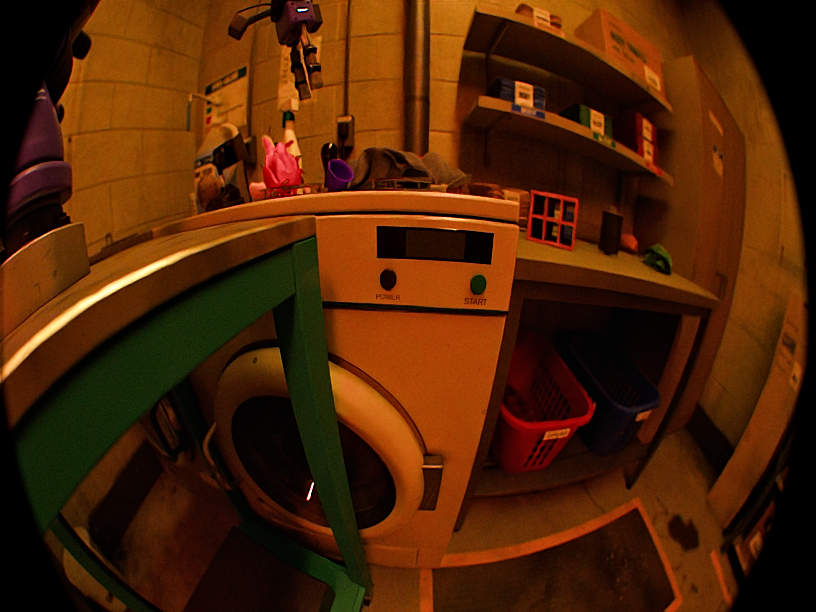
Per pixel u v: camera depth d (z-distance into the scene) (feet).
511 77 2.549
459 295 1.003
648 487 2.233
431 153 1.554
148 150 1.957
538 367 3.410
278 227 0.503
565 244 1.857
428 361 1.136
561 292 1.449
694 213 1.537
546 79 2.467
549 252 1.565
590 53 1.564
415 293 1.013
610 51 1.469
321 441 0.812
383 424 1.122
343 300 1.045
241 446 1.396
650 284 1.235
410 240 0.937
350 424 1.110
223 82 2.609
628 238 2.524
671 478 2.102
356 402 1.087
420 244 0.940
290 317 0.651
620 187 2.773
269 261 0.495
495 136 2.897
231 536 1.396
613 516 2.132
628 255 2.417
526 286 1.458
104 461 1.222
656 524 1.651
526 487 2.310
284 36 0.730
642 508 1.996
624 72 1.481
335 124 2.989
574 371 3.030
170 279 0.251
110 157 1.252
